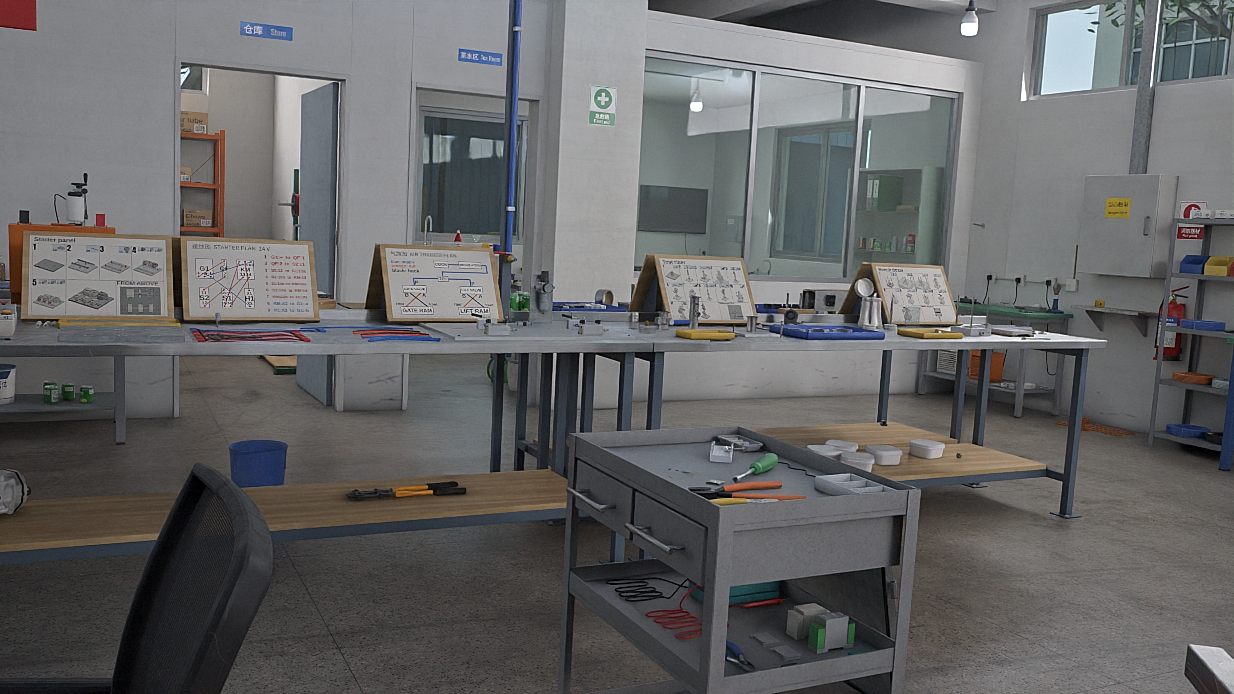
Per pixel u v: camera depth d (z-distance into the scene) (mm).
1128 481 5788
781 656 1998
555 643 3154
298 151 8924
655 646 1968
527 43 6879
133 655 1387
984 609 3636
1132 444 6916
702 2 9579
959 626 3462
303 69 6280
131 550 3269
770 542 1857
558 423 4366
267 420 6247
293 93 9141
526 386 5097
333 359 6724
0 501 3349
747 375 7980
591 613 3413
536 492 4042
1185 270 6708
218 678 1004
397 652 3028
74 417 5965
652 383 3873
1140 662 3230
